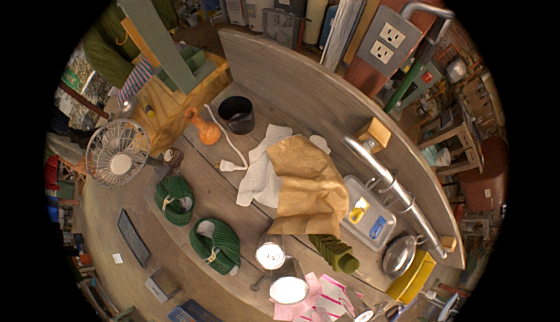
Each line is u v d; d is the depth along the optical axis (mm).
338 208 324
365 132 192
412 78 176
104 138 151
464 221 891
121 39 164
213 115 390
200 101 513
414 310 746
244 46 242
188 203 334
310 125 360
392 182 196
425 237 279
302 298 206
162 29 170
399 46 108
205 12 1644
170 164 367
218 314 922
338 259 145
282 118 395
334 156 375
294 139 327
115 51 162
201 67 408
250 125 352
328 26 1048
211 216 342
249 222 341
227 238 292
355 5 124
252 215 345
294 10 1036
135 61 527
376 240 324
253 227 339
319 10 955
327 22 1015
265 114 397
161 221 333
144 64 499
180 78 348
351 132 266
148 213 1131
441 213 170
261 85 349
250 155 367
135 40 129
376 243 319
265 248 232
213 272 309
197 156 372
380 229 329
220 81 524
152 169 1228
